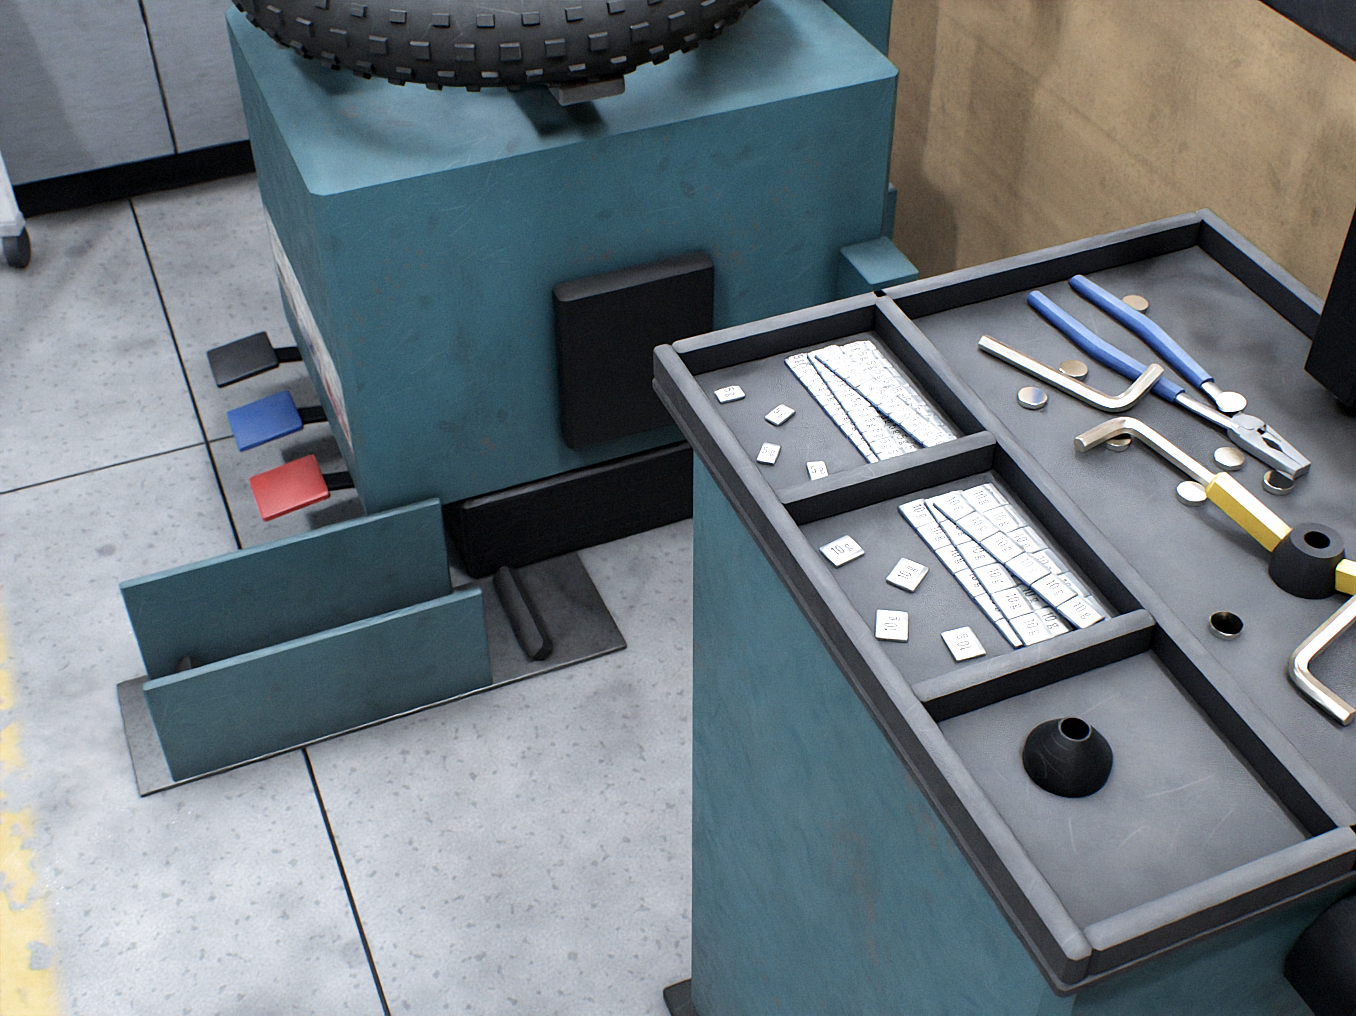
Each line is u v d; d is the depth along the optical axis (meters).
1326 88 1.661
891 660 0.927
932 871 0.968
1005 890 0.831
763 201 1.979
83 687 2.053
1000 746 0.911
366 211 1.772
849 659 0.950
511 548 2.179
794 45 1.973
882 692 0.916
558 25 1.643
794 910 1.255
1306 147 1.710
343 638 1.890
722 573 1.200
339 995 1.727
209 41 2.740
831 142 1.963
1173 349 1.170
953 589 1.004
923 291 1.203
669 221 1.942
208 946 1.772
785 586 1.018
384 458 1.997
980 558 1.012
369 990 1.731
